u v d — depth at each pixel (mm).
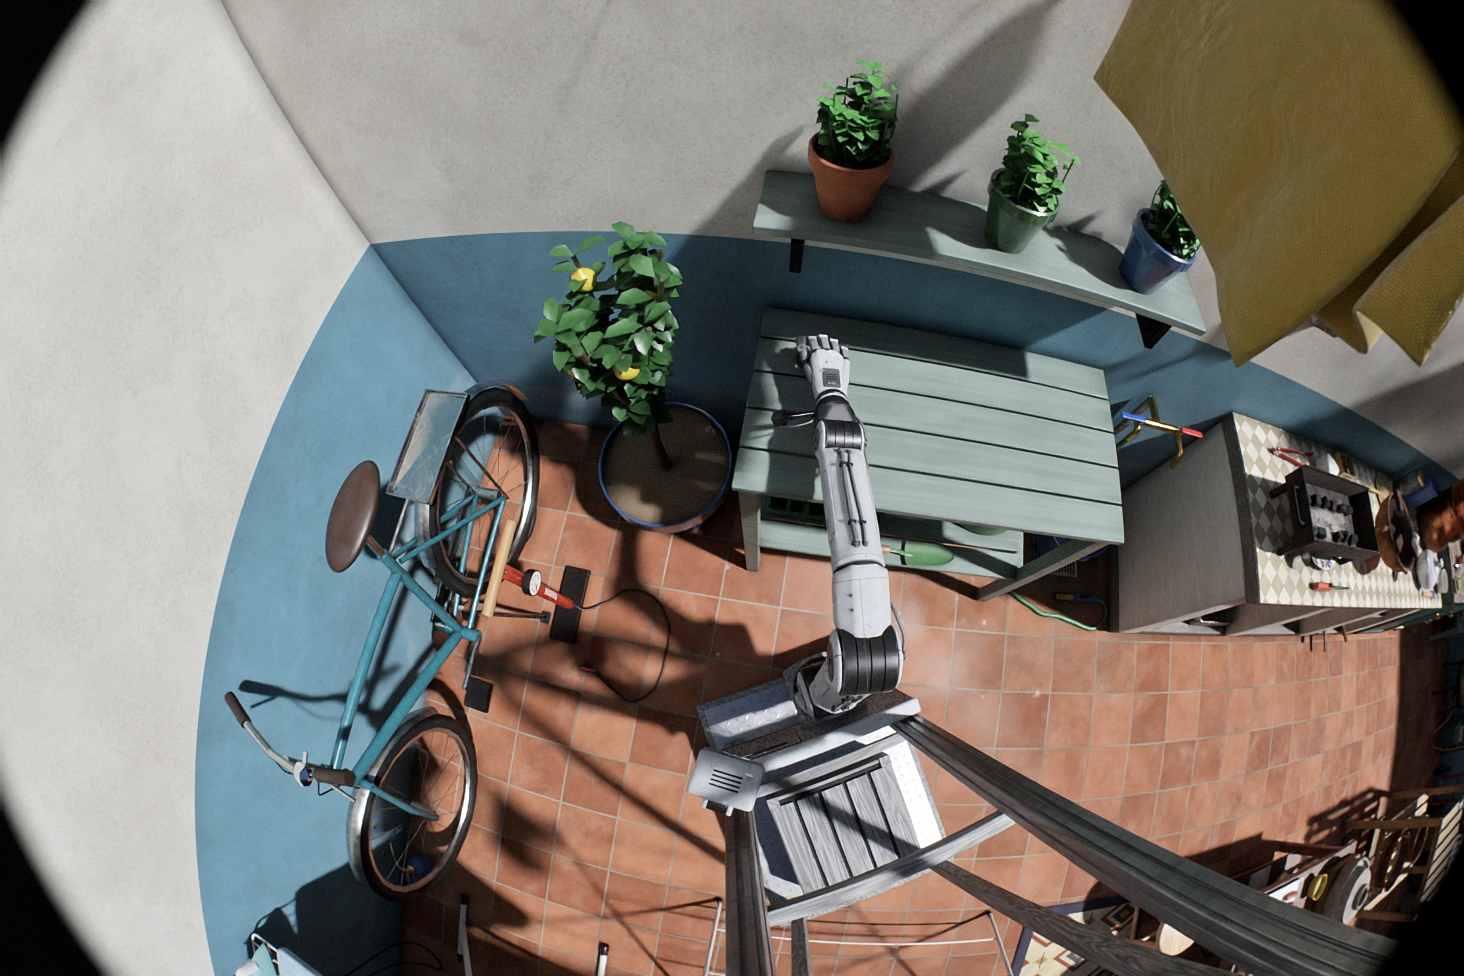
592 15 573
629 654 1677
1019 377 1101
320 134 743
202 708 667
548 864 1399
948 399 1088
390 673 1420
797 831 1171
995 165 718
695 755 1549
